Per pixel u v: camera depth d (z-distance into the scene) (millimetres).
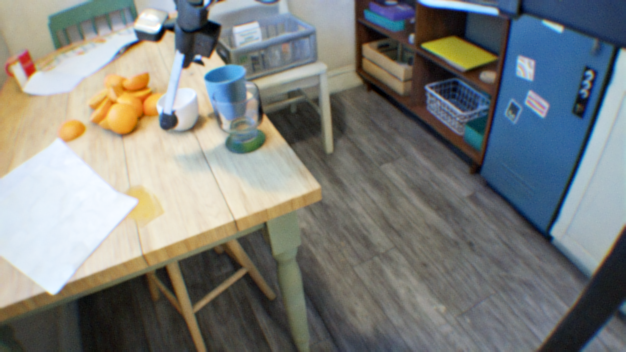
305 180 695
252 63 1616
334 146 2000
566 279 1291
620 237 261
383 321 1272
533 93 1226
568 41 1013
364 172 1835
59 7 1473
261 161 746
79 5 1459
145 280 1469
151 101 909
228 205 667
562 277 1300
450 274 1380
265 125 836
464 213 1592
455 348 1168
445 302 1298
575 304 326
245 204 663
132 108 851
